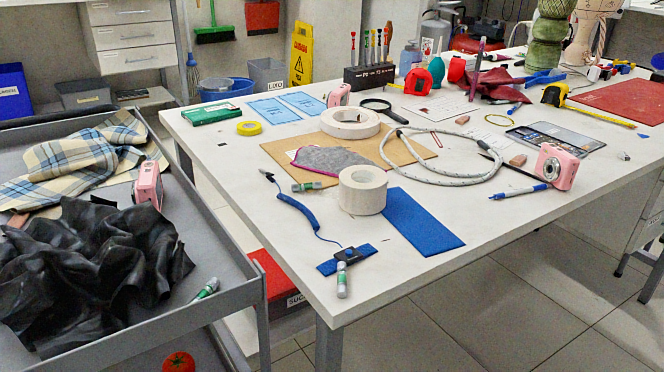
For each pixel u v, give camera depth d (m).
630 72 1.454
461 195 0.778
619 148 0.958
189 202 0.722
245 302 0.529
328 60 3.196
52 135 0.901
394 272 0.605
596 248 1.951
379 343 1.487
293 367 1.399
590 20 1.423
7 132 0.856
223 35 3.051
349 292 0.570
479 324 1.567
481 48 1.101
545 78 1.303
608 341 1.517
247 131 0.959
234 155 0.885
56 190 0.734
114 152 0.796
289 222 0.697
